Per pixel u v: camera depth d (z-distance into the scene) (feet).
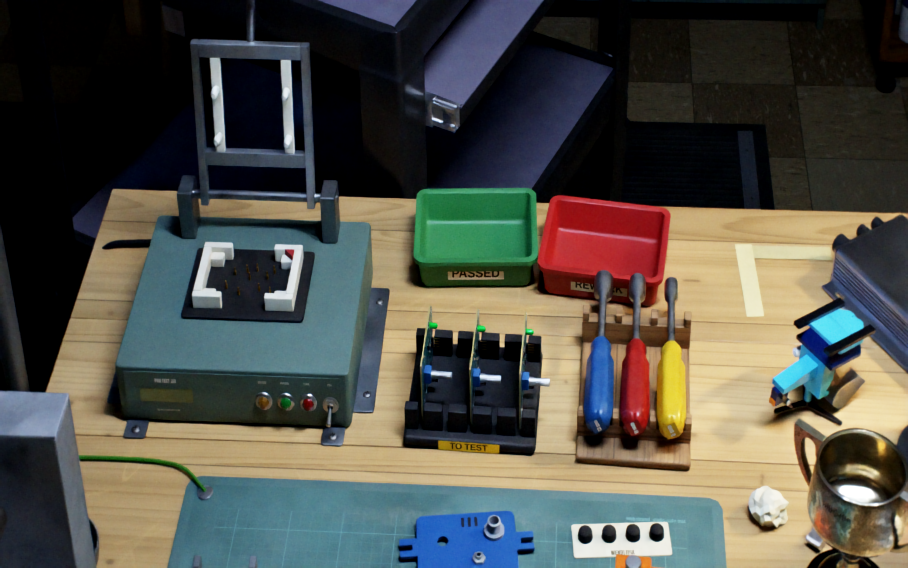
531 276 5.790
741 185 11.351
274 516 5.085
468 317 5.698
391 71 5.957
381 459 5.248
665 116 11.940
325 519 5.071
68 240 7.301
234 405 5.322
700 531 5.008
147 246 5.995
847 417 5.335
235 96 8.050
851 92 12.085
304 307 5.439
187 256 5.645
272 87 8.096
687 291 5.766
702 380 5.463
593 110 7.876
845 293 5.722
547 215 5.887
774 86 12.161
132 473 5.233
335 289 5.512
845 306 5.680
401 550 4.980
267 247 5.669
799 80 12.205
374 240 5.992
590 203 5.931
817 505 4.468
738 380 5.459
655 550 4.956
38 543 4.456
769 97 12.069
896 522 4.417
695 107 12.007
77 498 4.305
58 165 7.110
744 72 12.292
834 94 12.074
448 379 5.281
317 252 5.645
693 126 11.838
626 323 5.504
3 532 4.445
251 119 7.919
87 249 7.279
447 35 6.484
